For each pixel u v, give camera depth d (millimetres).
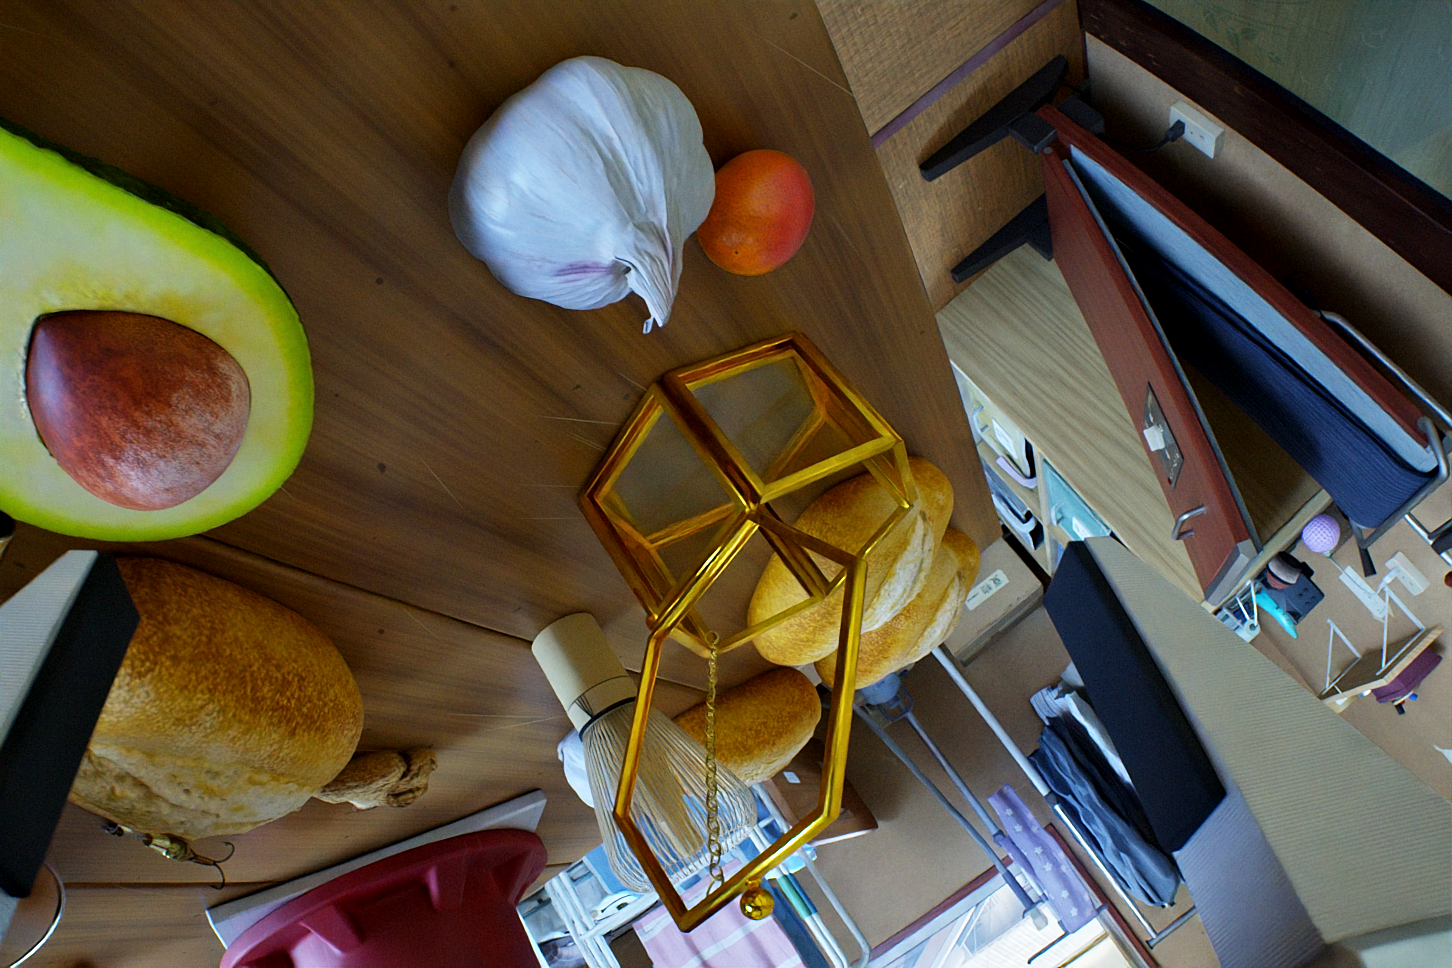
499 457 249
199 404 130
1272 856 56
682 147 153
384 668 299
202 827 218
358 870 400
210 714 196
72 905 302
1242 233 1347
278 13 128
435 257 187
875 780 3090
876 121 1250
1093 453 1547
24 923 251
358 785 327
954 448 426
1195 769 64
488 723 377
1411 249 966
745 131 206
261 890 386
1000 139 1362
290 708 219
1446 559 1142
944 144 1371
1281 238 1249
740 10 178
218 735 200
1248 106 1078
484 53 156
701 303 247
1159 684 71
